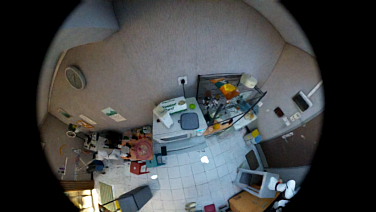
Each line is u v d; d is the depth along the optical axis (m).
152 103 0.794
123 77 0.459
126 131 1.242
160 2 0.135
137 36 0.271
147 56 0.398
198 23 0.267
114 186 0.751
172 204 0.666
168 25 0.264
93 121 0.773
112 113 0.759
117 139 1.282
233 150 1.322
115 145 1.166
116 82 0.467
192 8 0.183
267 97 0.851
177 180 1.081
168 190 0.917
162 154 0.588
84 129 0.941
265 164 0.696
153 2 0.126
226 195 0.639
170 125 0.498
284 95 0.455
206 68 0.565
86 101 0.450
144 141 1.040
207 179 1.017
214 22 0.253
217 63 0.531
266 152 0.784
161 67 0.493
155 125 0.540
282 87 0.471
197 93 0.756
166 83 0.624
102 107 0.620
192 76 0.615
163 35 0.311
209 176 1.056
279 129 0.565
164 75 0.555
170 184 1.020
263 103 0.977
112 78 0.425
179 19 0.240
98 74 0.338
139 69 0.456
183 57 0.461
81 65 0.196
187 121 0.524
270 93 0.761
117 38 0.227
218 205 0.510
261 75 0.694
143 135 1.176
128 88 0.557
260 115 1.087
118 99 0.615
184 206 0.621
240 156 1.170
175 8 0.179
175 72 0.554
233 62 0.525
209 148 1.494
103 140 1.216
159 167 1.301
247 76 0.472
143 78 0.527
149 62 0.437
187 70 0.558
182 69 0.543
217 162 1.235
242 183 0.616
